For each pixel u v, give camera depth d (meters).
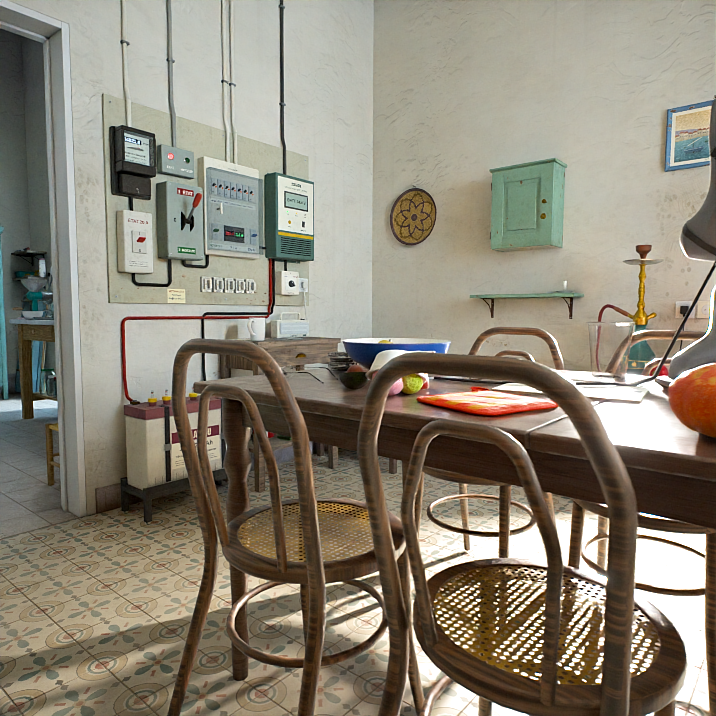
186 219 2.643
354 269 3.828
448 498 1.942
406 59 3.683
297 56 3.318
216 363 2.990
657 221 2.775
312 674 0.956
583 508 1.427
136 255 2.517
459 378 1.425
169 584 1.870
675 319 2.749
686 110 2.660
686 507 0.720
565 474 0.821
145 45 2.587
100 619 1.656
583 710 0.663
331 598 1.783
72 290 2.395
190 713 1.270
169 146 2.641
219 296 2.960
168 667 1.434
